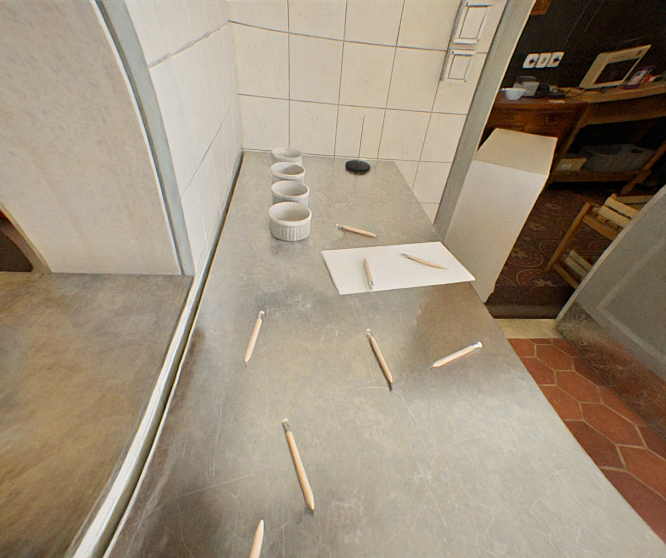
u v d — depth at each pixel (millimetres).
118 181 420
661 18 3274
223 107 811
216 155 730
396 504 358
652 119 3592
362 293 614
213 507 341
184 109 519
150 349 398
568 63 3288
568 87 3406
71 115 380
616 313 1661
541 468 406
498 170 1703
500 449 416
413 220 858
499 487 384
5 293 448
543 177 1634
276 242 715
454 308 608
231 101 919
